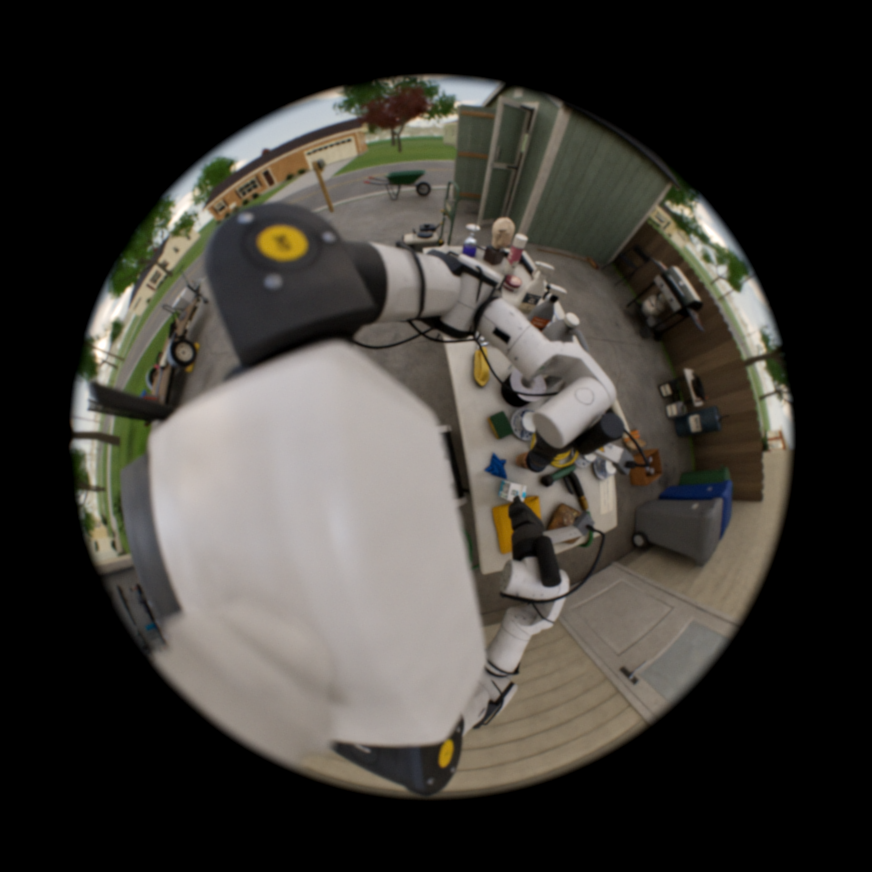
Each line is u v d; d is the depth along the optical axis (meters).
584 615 0.808
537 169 0.708
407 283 0.149
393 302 0.154
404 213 1.959
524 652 0.706
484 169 1.306
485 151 0.938
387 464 0.060
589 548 1.241
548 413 0.203
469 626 0.066
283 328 0.068
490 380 0.686
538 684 0.433
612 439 0.165
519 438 0.653
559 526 0.545
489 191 1.265
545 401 0.673
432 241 1.272
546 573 0.217
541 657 0.619
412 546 0.058
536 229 1.559
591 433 0.196
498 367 0.694
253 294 0.053
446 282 0.189
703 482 0.881
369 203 2.116
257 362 0.070
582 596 1.001
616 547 1.224
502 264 0.794
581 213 1.084
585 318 1.584
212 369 1.576
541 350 0.207
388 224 1.892
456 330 0.276
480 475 0.636
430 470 0.075
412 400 0.088
